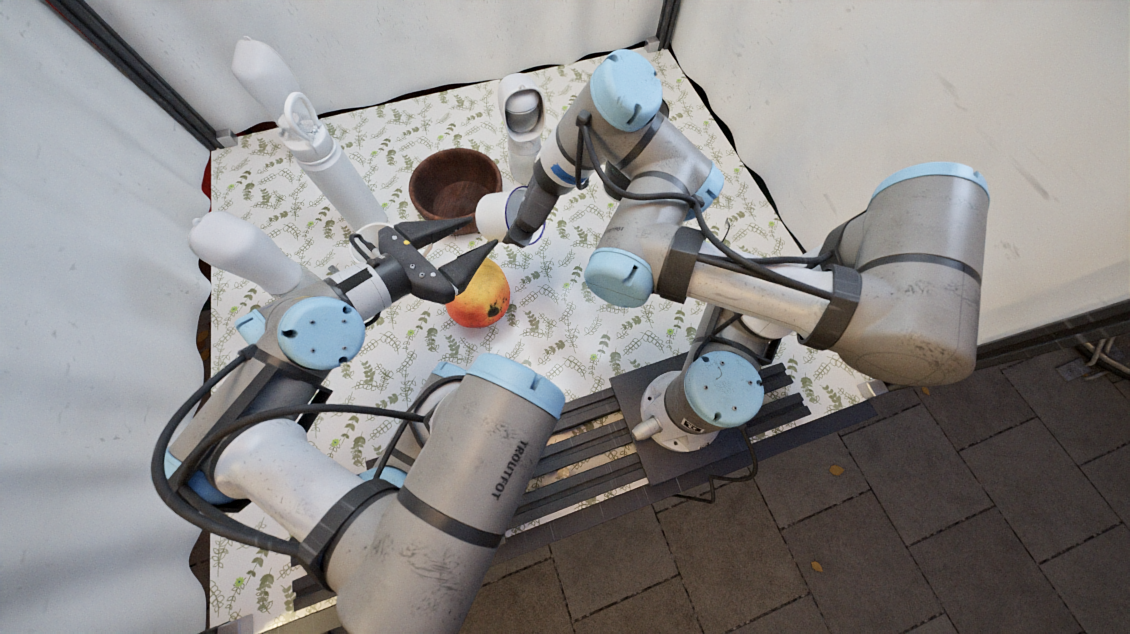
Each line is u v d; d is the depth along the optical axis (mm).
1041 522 1425
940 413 1570
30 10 600
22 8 589
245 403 299
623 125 337
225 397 308
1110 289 435
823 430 686
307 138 597
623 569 1354
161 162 774
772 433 681
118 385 560
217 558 601
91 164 634
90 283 572
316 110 948
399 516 227
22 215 504
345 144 923
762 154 863
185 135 847
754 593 1331
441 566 215
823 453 1507
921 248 278
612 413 683
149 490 564
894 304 267
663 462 617
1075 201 438
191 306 737
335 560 229
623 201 357
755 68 824
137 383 586
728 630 1293
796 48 699
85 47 674
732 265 290
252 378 314
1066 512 1438
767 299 299
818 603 1322
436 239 550
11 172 518
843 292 269
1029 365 1651
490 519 232
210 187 1071
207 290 766
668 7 961
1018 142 470
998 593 1340
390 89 961
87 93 661
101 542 480
